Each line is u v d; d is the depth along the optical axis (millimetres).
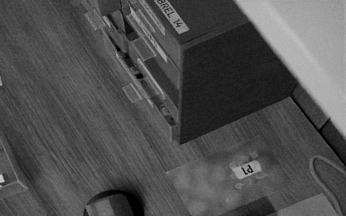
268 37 175
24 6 867
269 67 651
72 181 776
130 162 785
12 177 778
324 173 780
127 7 643
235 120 802
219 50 536
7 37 850
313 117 799
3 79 827
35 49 843
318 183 771
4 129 802
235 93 684
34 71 831
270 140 795
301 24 162
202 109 684
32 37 850
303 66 165
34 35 851
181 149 791
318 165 783
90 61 837
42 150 791
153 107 812
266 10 166
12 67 833
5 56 839
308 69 163
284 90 772
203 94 634
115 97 817
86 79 827
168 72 622
